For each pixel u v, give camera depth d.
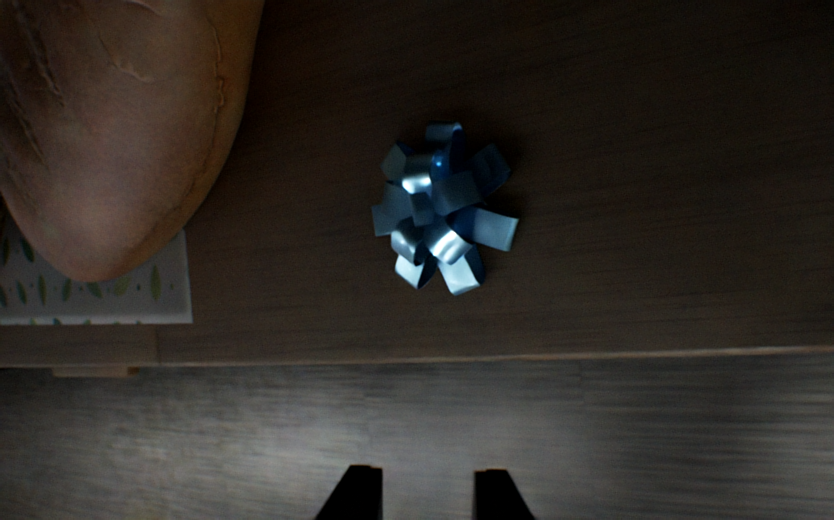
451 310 0.312
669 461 1.185
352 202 0.338
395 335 0.330
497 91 0.292
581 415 1.268
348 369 1.560
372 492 0.125
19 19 0.337
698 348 0.255
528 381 1.321
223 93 0.333
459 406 1.409
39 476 2.359
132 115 0.318
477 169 0.286
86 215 0.343
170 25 0.307
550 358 0.288
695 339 0.255
